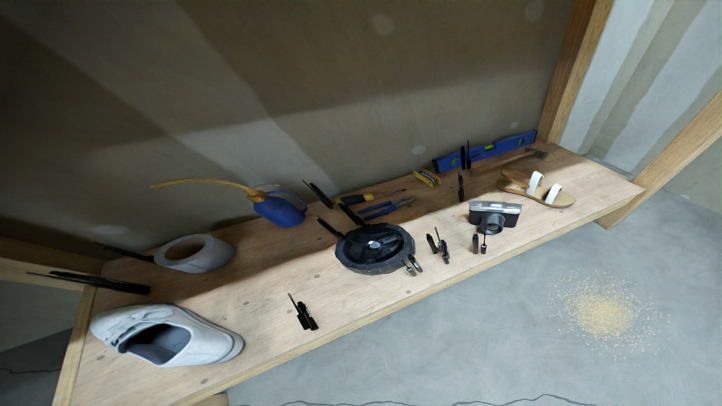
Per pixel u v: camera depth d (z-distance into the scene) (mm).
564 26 593
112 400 344
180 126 413
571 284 726
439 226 570
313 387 552
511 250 526
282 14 362
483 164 745
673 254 799
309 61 422
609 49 723
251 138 477
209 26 340
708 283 726
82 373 367
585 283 728
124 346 317
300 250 524
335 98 488
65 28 290
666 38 746
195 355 327
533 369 574
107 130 376
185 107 396
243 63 386
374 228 504
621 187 666
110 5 292
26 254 411
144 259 467
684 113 824
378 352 601
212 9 329
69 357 396
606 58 747
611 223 834
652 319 653
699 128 492
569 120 924
